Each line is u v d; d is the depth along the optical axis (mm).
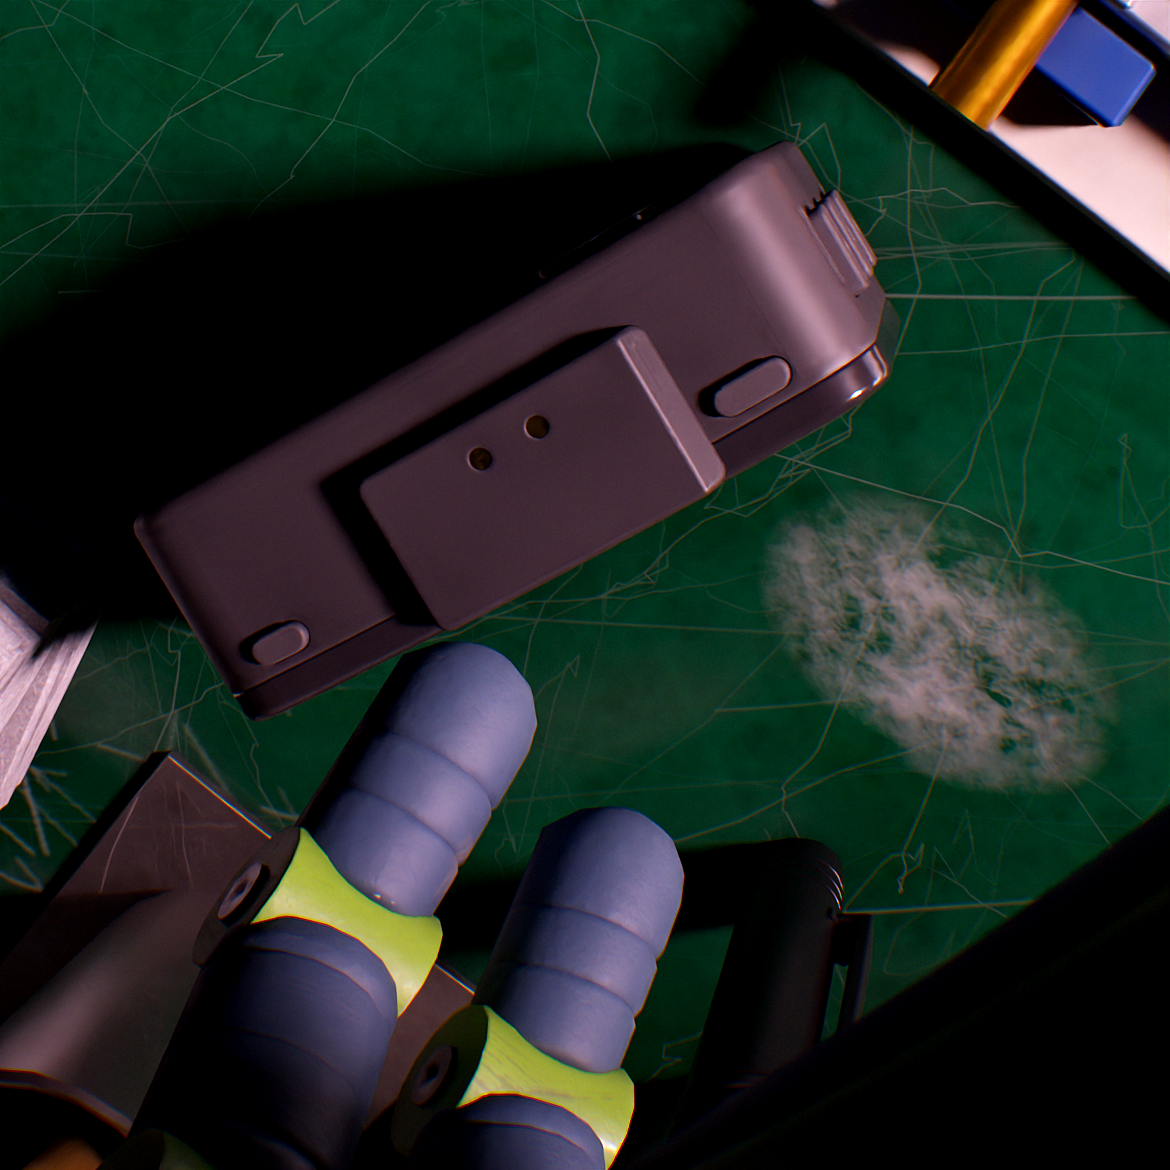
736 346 218
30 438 316
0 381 317
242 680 241
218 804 307
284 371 301
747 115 277
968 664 271
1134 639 262
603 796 289
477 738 152
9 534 297
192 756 311
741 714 282
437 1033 145
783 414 217
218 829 307
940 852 273
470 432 224
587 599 289
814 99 274
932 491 271
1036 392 266
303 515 236
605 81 283
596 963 142
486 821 153
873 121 271
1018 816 269
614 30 282
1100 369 263
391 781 149
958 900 272
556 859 149
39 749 320
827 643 277
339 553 235
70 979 277
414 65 292
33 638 280
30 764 321
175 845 310
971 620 270
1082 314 263
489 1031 136
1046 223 264
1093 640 264
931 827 273
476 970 298
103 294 310
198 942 147
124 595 313
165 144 305
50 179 312
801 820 280
